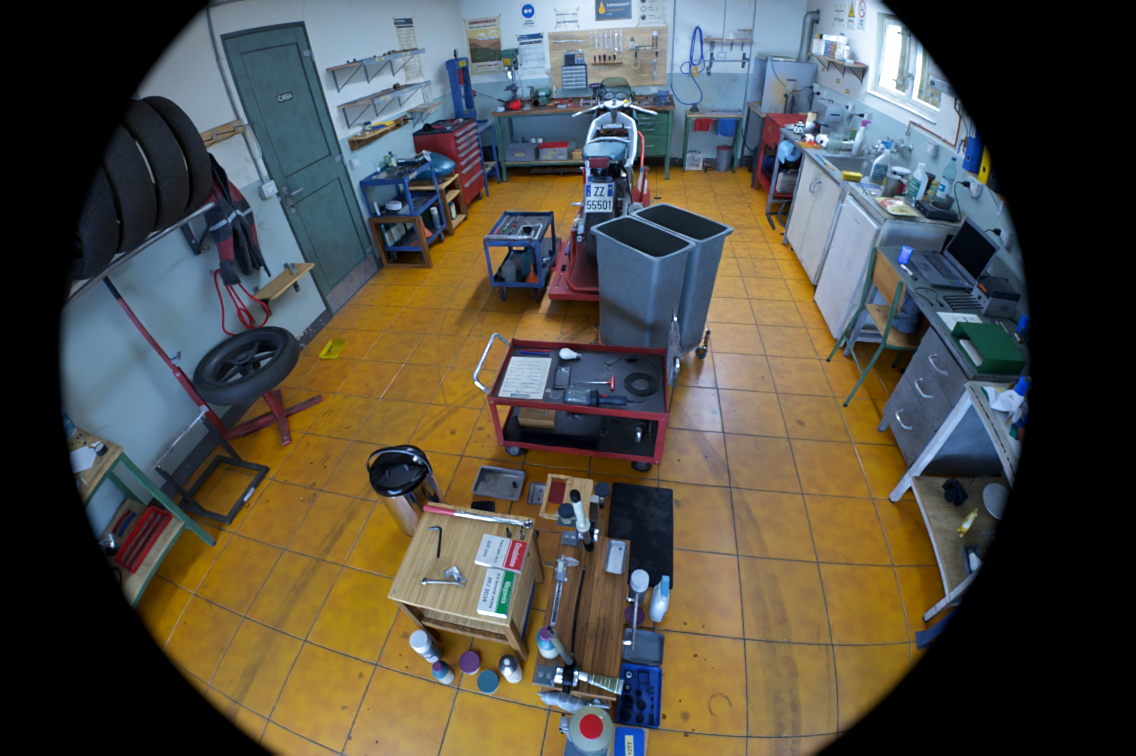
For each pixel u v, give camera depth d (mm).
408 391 2630
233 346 2339
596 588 1238
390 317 3315
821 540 1683
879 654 1295
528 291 3450
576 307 3209
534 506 1950
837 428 2126
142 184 1338
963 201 2031
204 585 1704
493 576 1222
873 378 2374
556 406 1780
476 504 1970
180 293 2102
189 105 1976
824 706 1204
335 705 1344
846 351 2515
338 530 1917
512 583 1205
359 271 3684
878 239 2139
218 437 2065
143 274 1880
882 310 2155
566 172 5875
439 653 1454
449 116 5105
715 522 1809
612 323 2442
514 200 5150
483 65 5434
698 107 5259
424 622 1373
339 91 3157
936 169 2276
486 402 2500
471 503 1988
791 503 1835
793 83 4254
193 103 1998
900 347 1942
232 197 2234
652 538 1753
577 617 1177
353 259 3607
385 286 3719
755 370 2522
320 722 1293
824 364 2506
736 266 3498
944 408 1530
